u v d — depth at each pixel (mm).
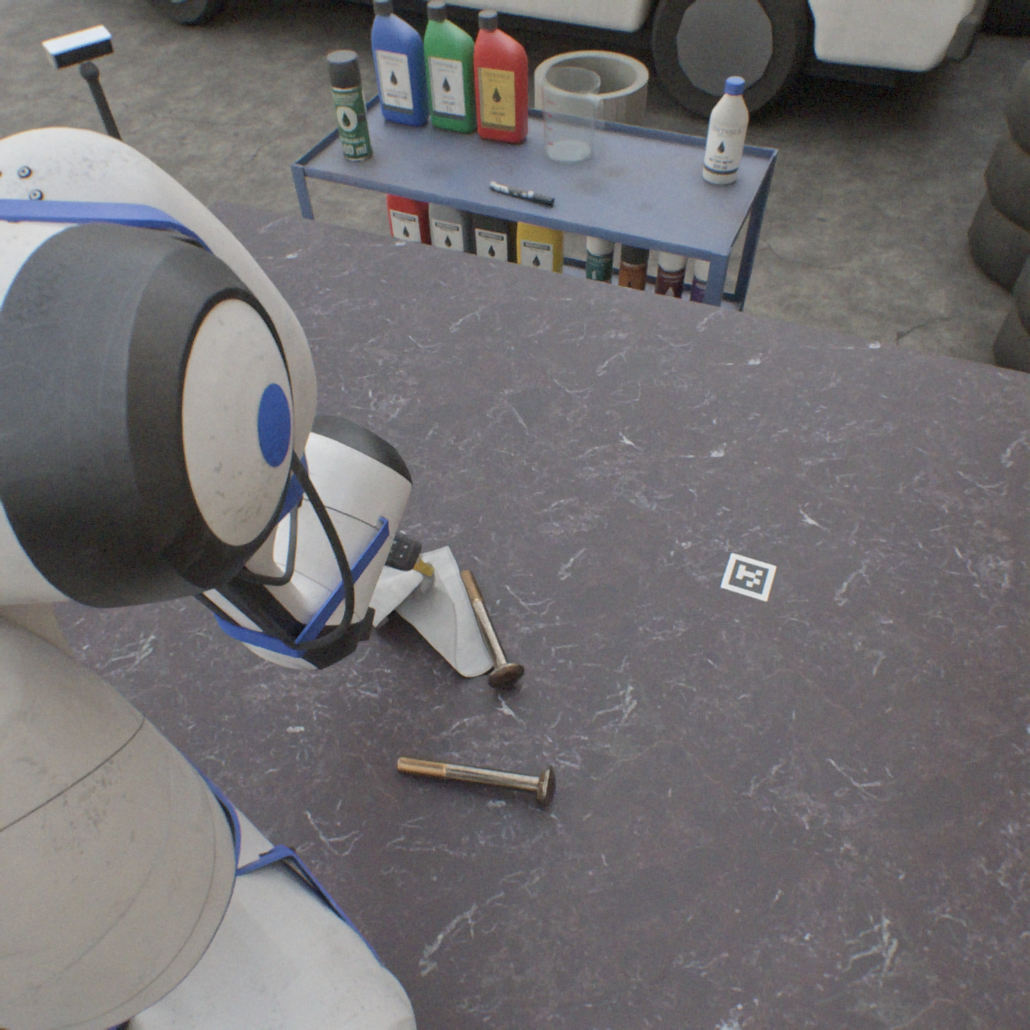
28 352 187
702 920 760
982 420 1172
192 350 204
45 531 196
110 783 259
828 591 991
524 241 1920
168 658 951
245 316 228
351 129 1704
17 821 226
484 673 929
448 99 1777
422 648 952
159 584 217
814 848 799
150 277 200
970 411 1184
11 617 261
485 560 1031
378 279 1425
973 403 1195
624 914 765
